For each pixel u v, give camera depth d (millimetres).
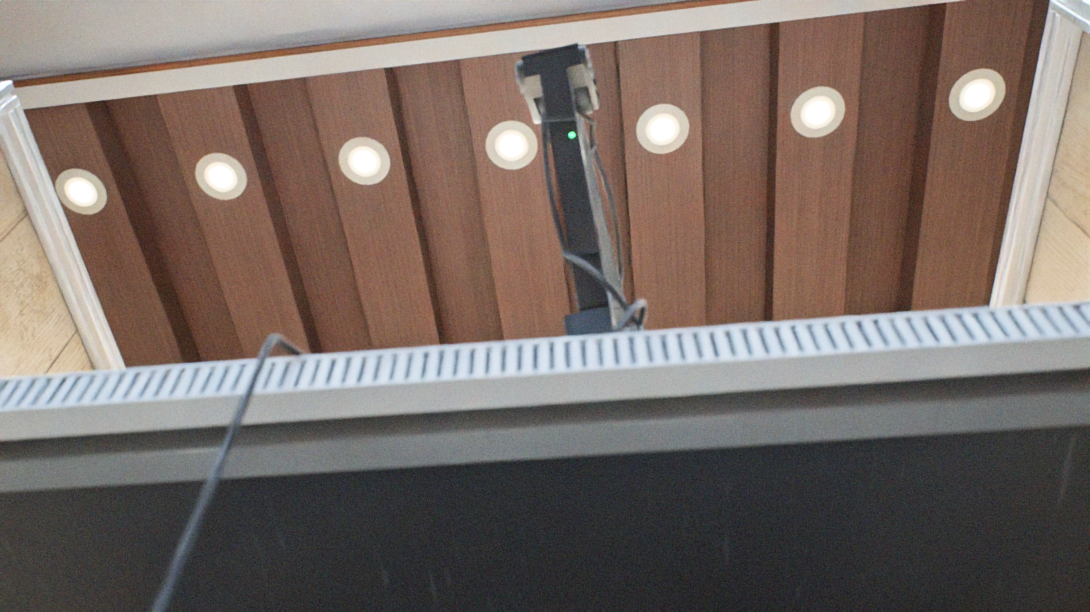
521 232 2587
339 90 2380
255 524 830
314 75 2363
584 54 1084
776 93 2380
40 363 1675
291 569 859
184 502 817
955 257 2603
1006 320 711
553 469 788
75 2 2335
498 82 2361
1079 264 1525
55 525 835
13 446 768
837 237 2577
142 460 748
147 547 848
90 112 2437
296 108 2520
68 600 888
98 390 757
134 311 2752
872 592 861
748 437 724
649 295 2688
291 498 812
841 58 2312
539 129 2426
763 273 2764
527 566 851
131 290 2713
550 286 2678
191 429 764
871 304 2814
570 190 1026
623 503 807
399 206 2552
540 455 737
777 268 2633
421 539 836
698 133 2423
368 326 2764
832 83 2346
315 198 2662
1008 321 709
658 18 2268
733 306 2827
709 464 782
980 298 2672
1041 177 1598
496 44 2310
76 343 1798
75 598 886
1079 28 1462
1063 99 1523
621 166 2591
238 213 2573
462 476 794
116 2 2333
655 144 2437
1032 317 714
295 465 748
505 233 2590
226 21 2353
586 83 1113
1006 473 781
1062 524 811
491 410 746
